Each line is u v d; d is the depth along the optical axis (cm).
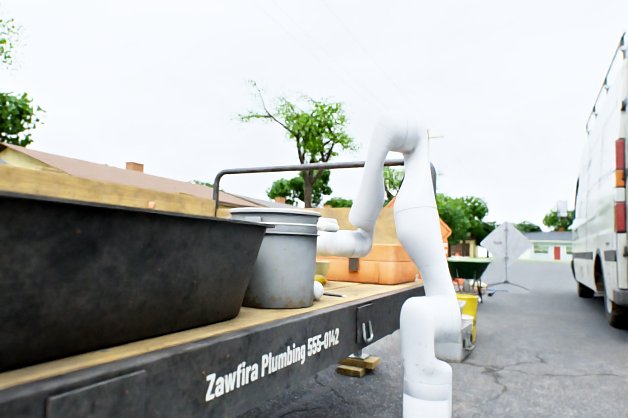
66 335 42.4
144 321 51.5
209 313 62.8
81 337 44.0
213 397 53.5
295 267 84.1
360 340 97.5
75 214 40.7
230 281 65.9
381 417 194.9
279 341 67.6
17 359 38.5
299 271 84.6
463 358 303.5
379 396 222.9
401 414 199.4
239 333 59.5
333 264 157.1
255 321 68.5
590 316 551.9
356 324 96.7
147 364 44.4
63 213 39.6
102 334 46.3
